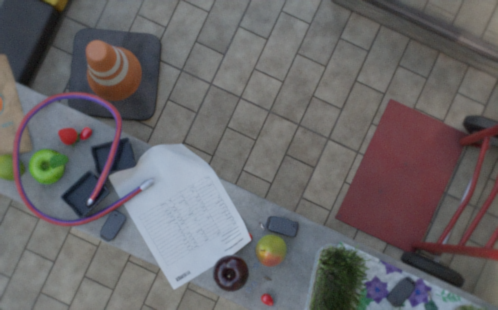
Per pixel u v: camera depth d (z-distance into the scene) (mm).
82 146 2372
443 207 3277
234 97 3287
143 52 3268
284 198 3272
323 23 3303
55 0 3170
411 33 3222
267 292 2360
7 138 2358
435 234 3273
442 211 3277
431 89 3296
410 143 3279
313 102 3289
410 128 3282
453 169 3276
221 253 2362
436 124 3283
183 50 3292
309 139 3283
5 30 3163
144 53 3268
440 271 3067
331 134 3286
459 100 3296
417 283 2362
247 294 2360
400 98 3294
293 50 3297
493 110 3296
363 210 3267
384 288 2360
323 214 3271
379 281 2361
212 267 2362
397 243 3262
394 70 3298
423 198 3270
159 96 3284
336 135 3285
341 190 3276
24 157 2369
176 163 2371
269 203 2371
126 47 3268
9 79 2376
